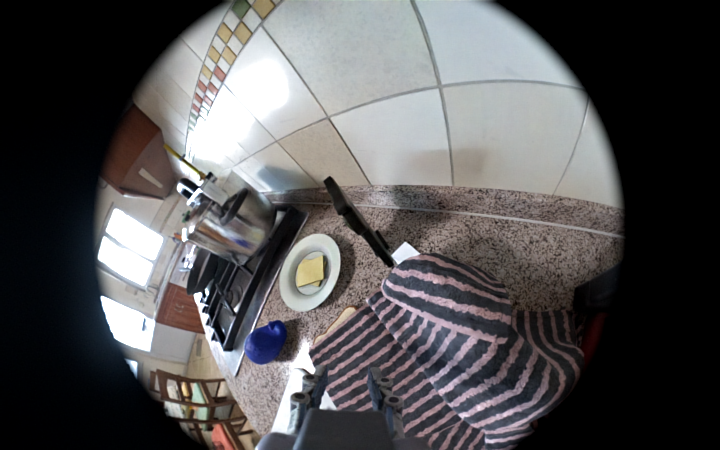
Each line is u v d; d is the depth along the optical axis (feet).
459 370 0.400
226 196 0.968
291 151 1.025
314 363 0.757
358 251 1.061
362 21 0.297
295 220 1.535
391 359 0.635
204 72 0.527
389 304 0.736
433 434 0.393
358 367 0.660
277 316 1.097
